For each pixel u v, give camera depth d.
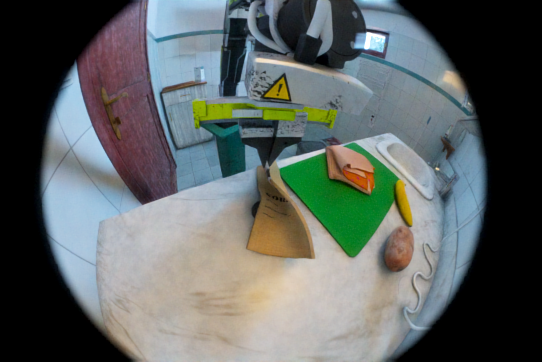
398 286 0.141
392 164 0.416
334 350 0.086
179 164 1.565
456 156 0.330
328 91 0.071
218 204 0.263
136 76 0.504
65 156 0.089
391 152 0.631
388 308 0.116
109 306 0.075
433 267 0.138
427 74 0.547
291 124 0.161
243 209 0.260
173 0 0.455
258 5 0.058
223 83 0.391
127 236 0.184
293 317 0.136
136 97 0.537
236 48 0.266
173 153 1.519
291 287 0.169
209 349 0.089
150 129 0.806
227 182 0.304
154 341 0.071
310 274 0.183
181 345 0.083
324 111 0.168
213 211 0.252
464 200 0.147
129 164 0.436
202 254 0.194
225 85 0.403
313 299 0.154
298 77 0.062
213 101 0.131
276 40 0.077
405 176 0.372
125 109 0.412
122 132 0.406
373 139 0.563
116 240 0.170
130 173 0.433
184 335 0.097
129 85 0.444
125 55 0.300
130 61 0.375
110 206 0.249
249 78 0.063
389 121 1.347
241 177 0.317
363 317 0.119
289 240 0.214
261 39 0.080
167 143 1.270
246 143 0.167
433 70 0.438
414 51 0.515
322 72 0.060
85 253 0.101
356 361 0.057
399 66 0.836
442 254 0.141
